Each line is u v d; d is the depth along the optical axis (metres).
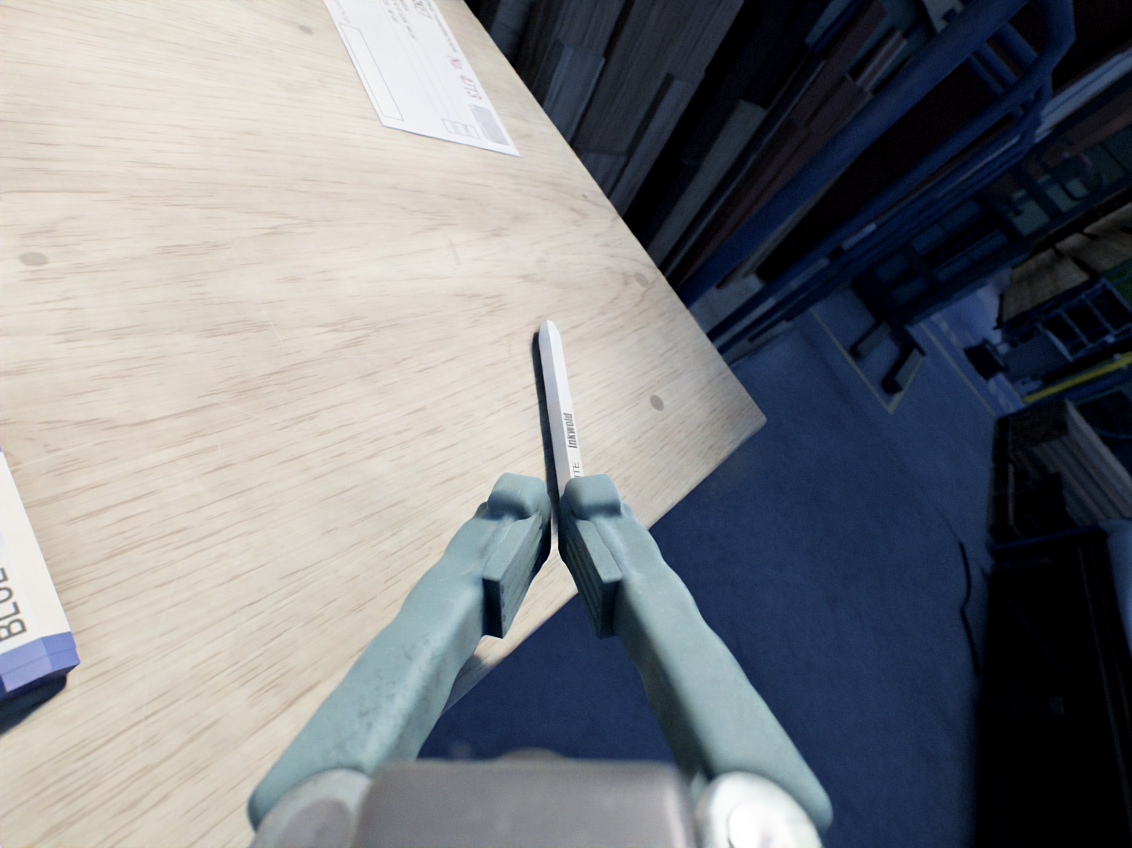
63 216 0.156
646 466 0.252
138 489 0.134
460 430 0.200
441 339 0.217
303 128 0.233
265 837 0.064
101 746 0.109
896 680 1.759
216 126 0.205
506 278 0.262
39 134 0.164
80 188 0.163
